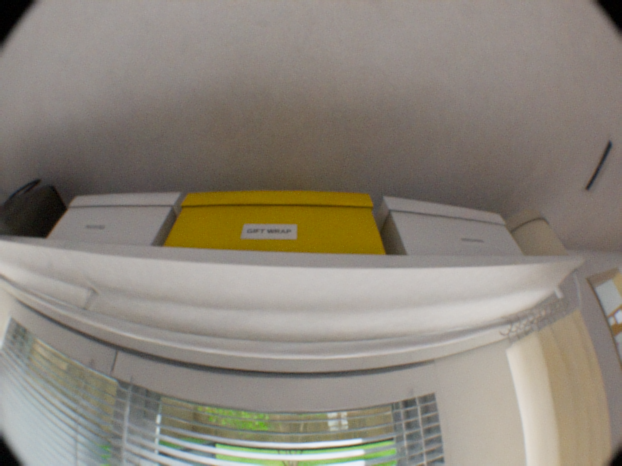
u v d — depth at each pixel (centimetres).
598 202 56.4
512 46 24.4
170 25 23.5
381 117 42.8
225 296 29.3
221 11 24.1
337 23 28.1
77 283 28.3
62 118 28.6
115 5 14.4
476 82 34.0
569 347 22.9
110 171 45.3
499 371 42.2
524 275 31.8
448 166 51.4
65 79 21.4
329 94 39.2
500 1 16.6
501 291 35.3
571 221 67.7
